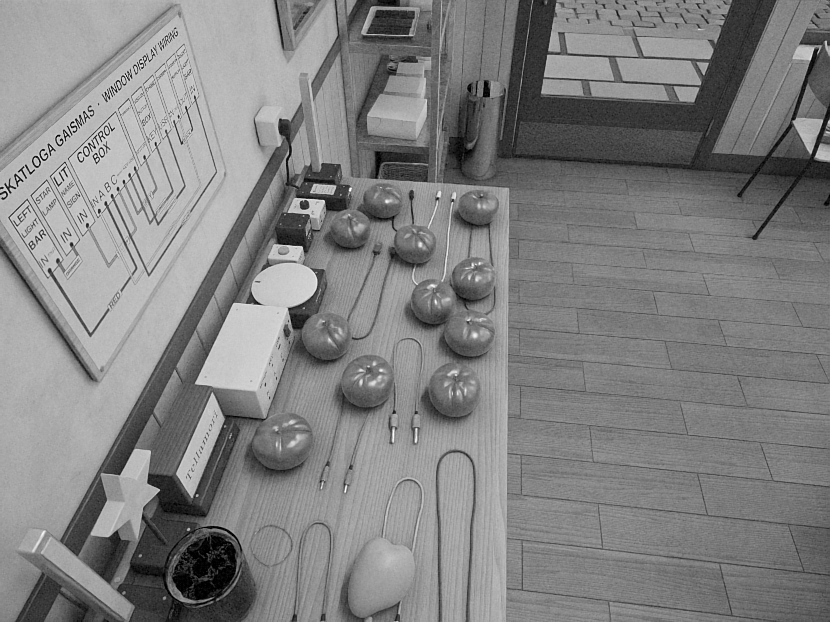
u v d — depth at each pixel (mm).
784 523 1814
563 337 2356
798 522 1816
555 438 2025
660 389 2175
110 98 755
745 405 2125
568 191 3084
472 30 2829
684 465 1953
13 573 672
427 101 2475
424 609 807
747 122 3004
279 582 831
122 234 806
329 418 1026
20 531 678
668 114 3024
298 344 1147
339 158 2105
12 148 603
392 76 2484
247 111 1238
